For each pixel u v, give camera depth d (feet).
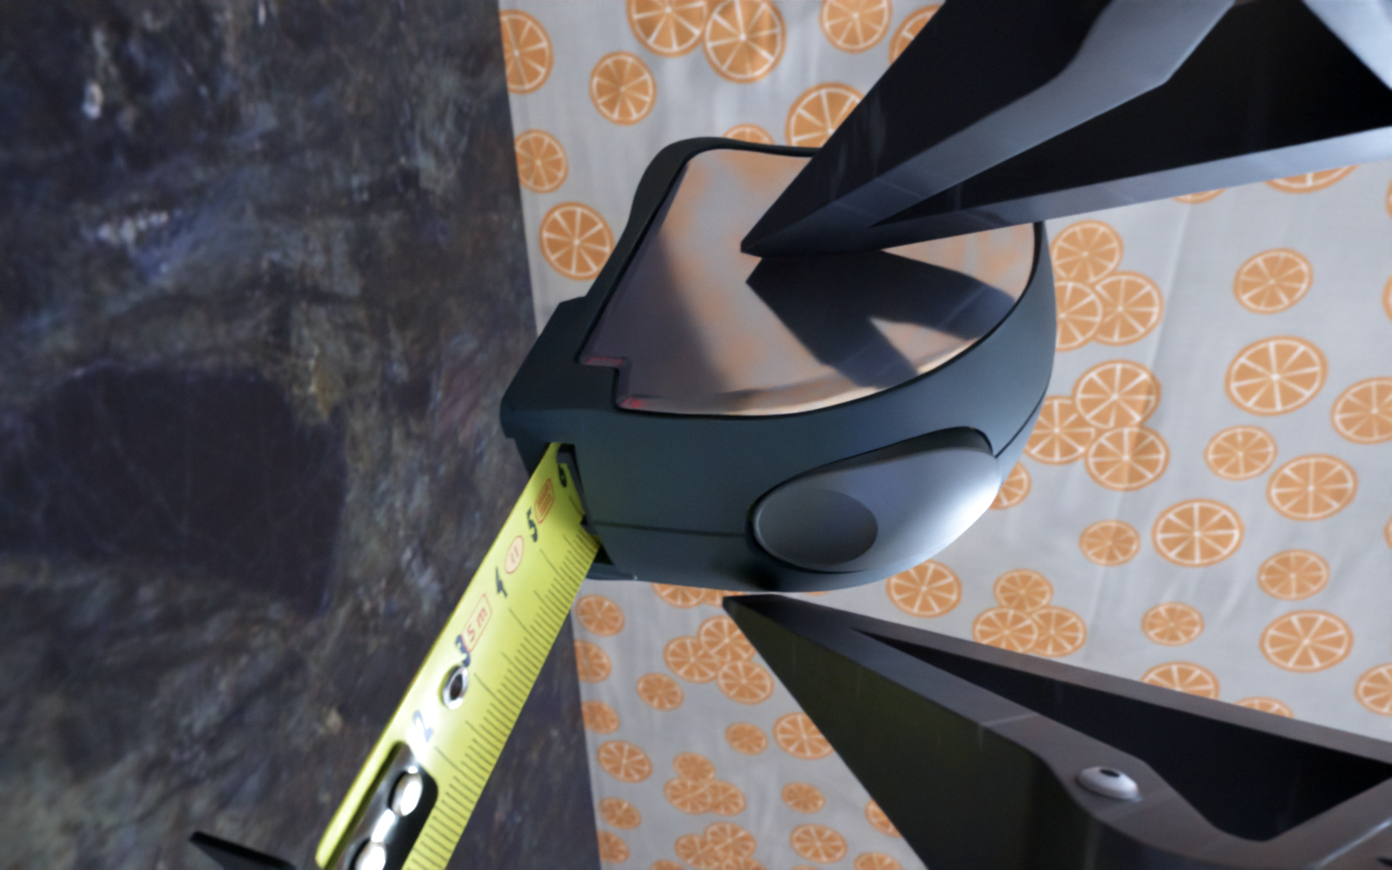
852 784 2.076
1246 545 1.555
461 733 0.374
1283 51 0.325
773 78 1.395
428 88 1.279
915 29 1.313
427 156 1.294
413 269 1.289
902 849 2.135
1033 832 0.259
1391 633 1.563
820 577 0.422
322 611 1.164
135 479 0.863
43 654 0.788
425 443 1.367
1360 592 1.542
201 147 0.900
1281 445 1.459
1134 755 0.334
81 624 0.822
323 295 1.103
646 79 1.445
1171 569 1.613
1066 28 0.269
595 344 0.415
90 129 0.781
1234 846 0.216
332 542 1.170
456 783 0.369
